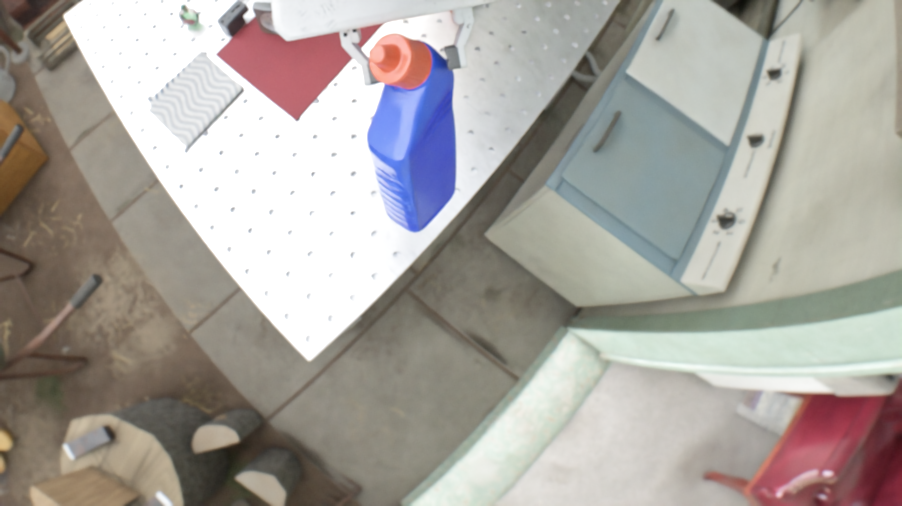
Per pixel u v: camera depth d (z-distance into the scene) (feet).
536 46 2.986
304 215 2.390
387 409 3.693
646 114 2.942
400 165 1.180
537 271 4.158
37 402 3.375
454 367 3.947
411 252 2.246
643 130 2.872
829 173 1.765
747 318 1.619
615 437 3.183
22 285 4.064
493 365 3.923
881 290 0.860
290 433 3.521
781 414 2.755
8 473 2.635
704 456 2.747
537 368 3.818
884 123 1.459
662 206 2.529
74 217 4.980
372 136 1.233
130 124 2.736
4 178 4.799
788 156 2.364
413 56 1.072
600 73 5.732
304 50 3.031
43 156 5.350
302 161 2.585
